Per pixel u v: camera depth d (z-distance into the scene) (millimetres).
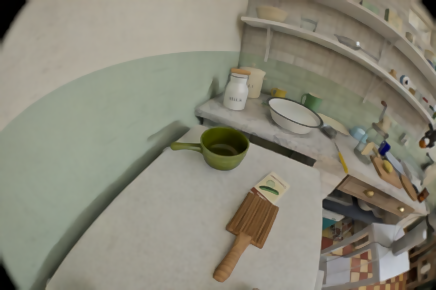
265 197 362
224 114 661
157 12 250
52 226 156
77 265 140
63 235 187
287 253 253
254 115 696
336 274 567
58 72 122
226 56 746
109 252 196
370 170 498
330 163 533
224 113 668
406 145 549
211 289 190
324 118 849
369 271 632
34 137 111
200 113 682
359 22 387
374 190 511
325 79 758
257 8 533
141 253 218
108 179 342
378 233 355
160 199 322
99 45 177
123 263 190
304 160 803
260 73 778
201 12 388
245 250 258
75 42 123
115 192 381
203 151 377
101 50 189
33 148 112
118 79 269
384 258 251
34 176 118
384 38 335
